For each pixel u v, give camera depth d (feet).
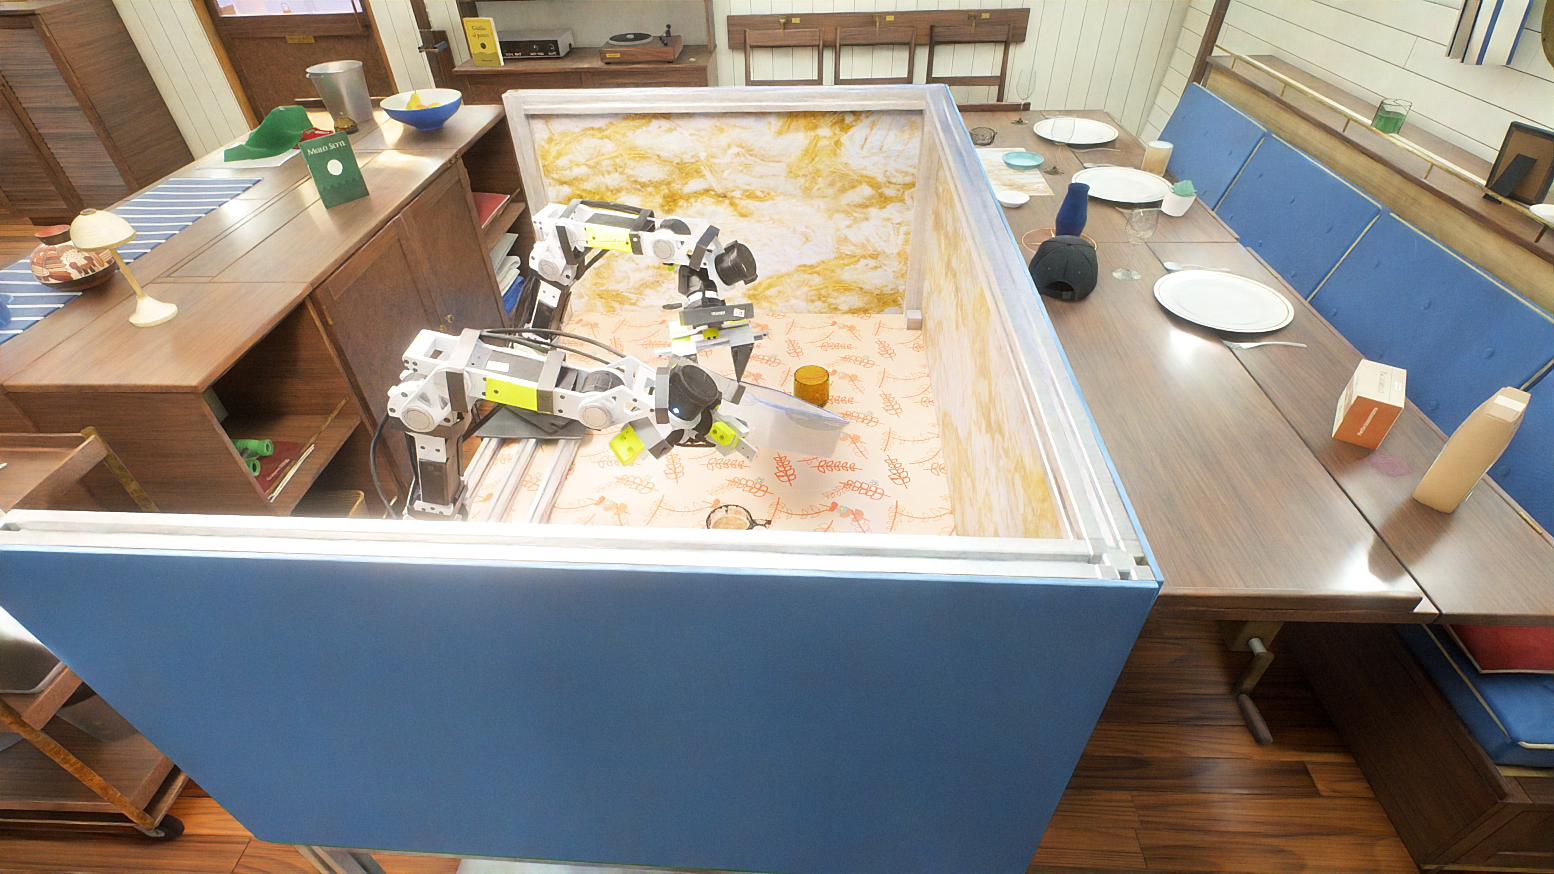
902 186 5.660
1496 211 6.107
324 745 2.539
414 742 2.482
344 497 7.327
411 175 7.888
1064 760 2.278
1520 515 4.288
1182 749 5.765
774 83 13.447
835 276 6.177
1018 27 12.859
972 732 2.210
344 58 13.932
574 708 2.273
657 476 4.845
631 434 3.287
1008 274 3.038
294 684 2.292
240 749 2.600
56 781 5.147
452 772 2.605
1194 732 5.869
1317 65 9.381
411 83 13.974
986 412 3.628
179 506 5.676
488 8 13.070
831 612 1.888
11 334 5.473
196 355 5.189
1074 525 1.957
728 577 1.827
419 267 7.690
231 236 6.776
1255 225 8.469
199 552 1.922
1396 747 5.090
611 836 2.865
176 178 7.999
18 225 14.719
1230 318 6.026
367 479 7.342
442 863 5.278
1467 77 7.246
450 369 3.029
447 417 3.225
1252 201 8.606
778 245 6.034
